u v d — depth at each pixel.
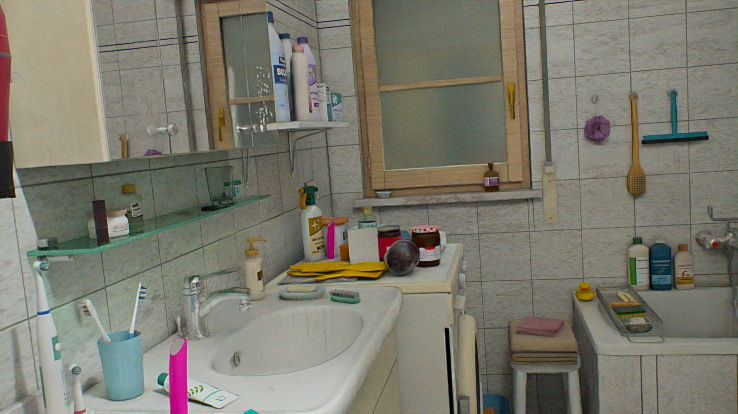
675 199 2.599
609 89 2.594
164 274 1.430
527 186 2.742
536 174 2.685
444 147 2.787
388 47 2.778
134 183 1.332
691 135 2.524
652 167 2.600
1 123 0.837
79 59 0.964
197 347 1.346
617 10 2.553
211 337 1.409
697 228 2.597
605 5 2.559
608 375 2.043
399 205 2.805
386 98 2.806
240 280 1.836
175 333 1.448
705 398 1.998
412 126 2.801
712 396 1.993
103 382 1.174
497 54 2.700
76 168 1.152
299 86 1.922
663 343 2.006
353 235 2.067
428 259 1.951
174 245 1.480
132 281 1.306
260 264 1.714
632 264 2.607
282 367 1.558
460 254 2.174
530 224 2.714
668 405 2.021
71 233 1.130
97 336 1.186
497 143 2.744
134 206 1.210
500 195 2.678
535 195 2.652
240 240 1.850
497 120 2.733
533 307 2.755
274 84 1.792
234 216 1.818
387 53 2.782
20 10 0.971
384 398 1.558
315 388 1.078
